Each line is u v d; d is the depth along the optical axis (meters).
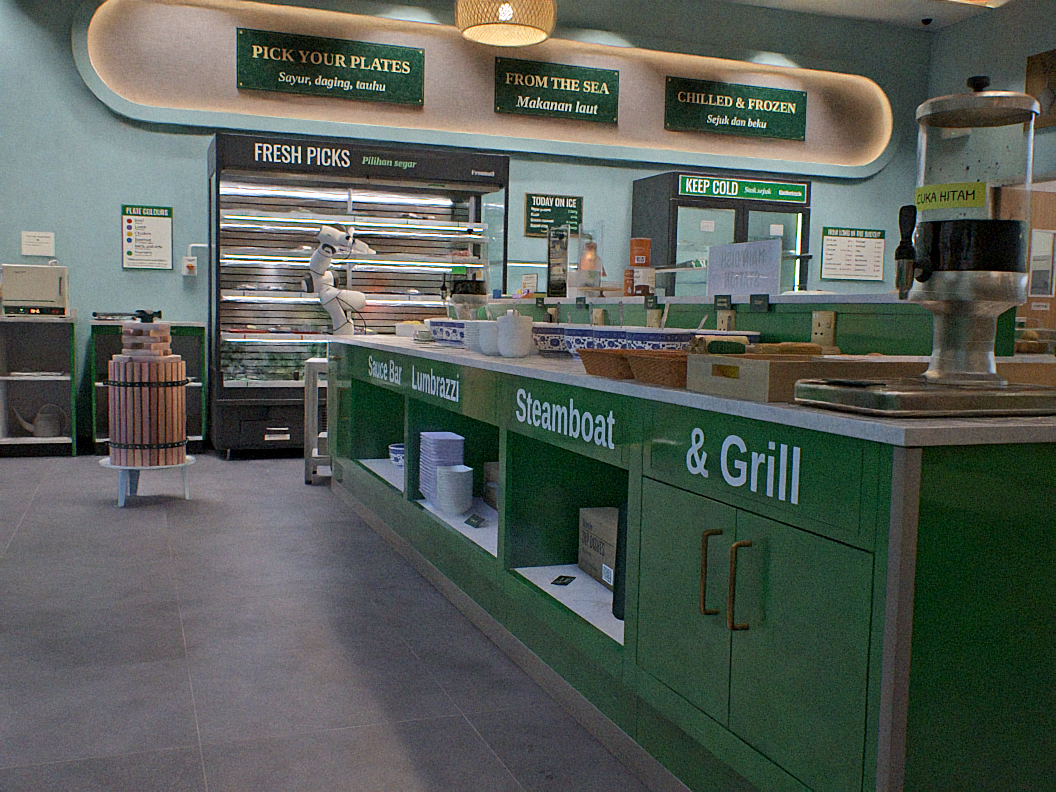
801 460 1.600
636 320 3.571
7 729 2.360
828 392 1.577
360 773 2.177
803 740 1.602
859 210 8.946
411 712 2.514
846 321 2.518
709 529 1.859
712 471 1.848
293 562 3.969
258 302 7.130
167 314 7.075
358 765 2.215
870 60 8.853
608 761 2.263
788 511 1.632
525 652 2.805
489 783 2.145
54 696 2.564
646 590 2.091
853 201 8.917
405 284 7.474
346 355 5.030
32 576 3.680
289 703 2.553
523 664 2.820
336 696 2.607
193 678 2.710
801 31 8.595
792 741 1.629
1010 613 1.471
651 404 2.064
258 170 6.480
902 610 1.402
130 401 4.947
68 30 6.716
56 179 6.767
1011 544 1.460
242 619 3.231
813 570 1.574
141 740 2.317
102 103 6.822
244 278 7.085
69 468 6.098
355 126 7.343
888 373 1.809
